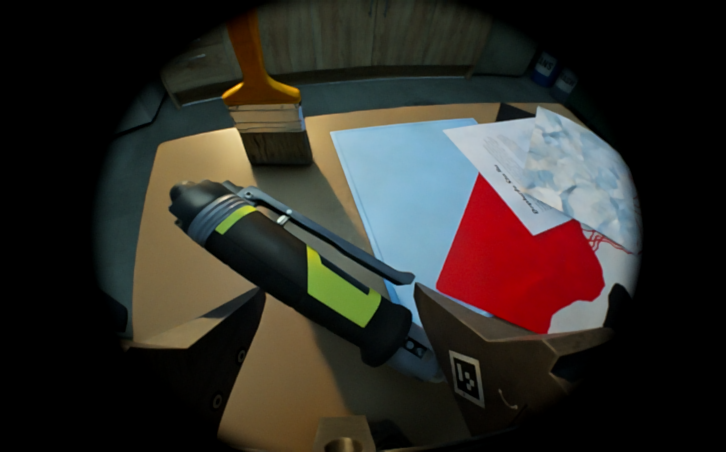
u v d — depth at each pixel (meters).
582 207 0.296
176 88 1.330
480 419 0.070
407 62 1.636
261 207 0.263
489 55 1.782
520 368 0.057
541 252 0.255
